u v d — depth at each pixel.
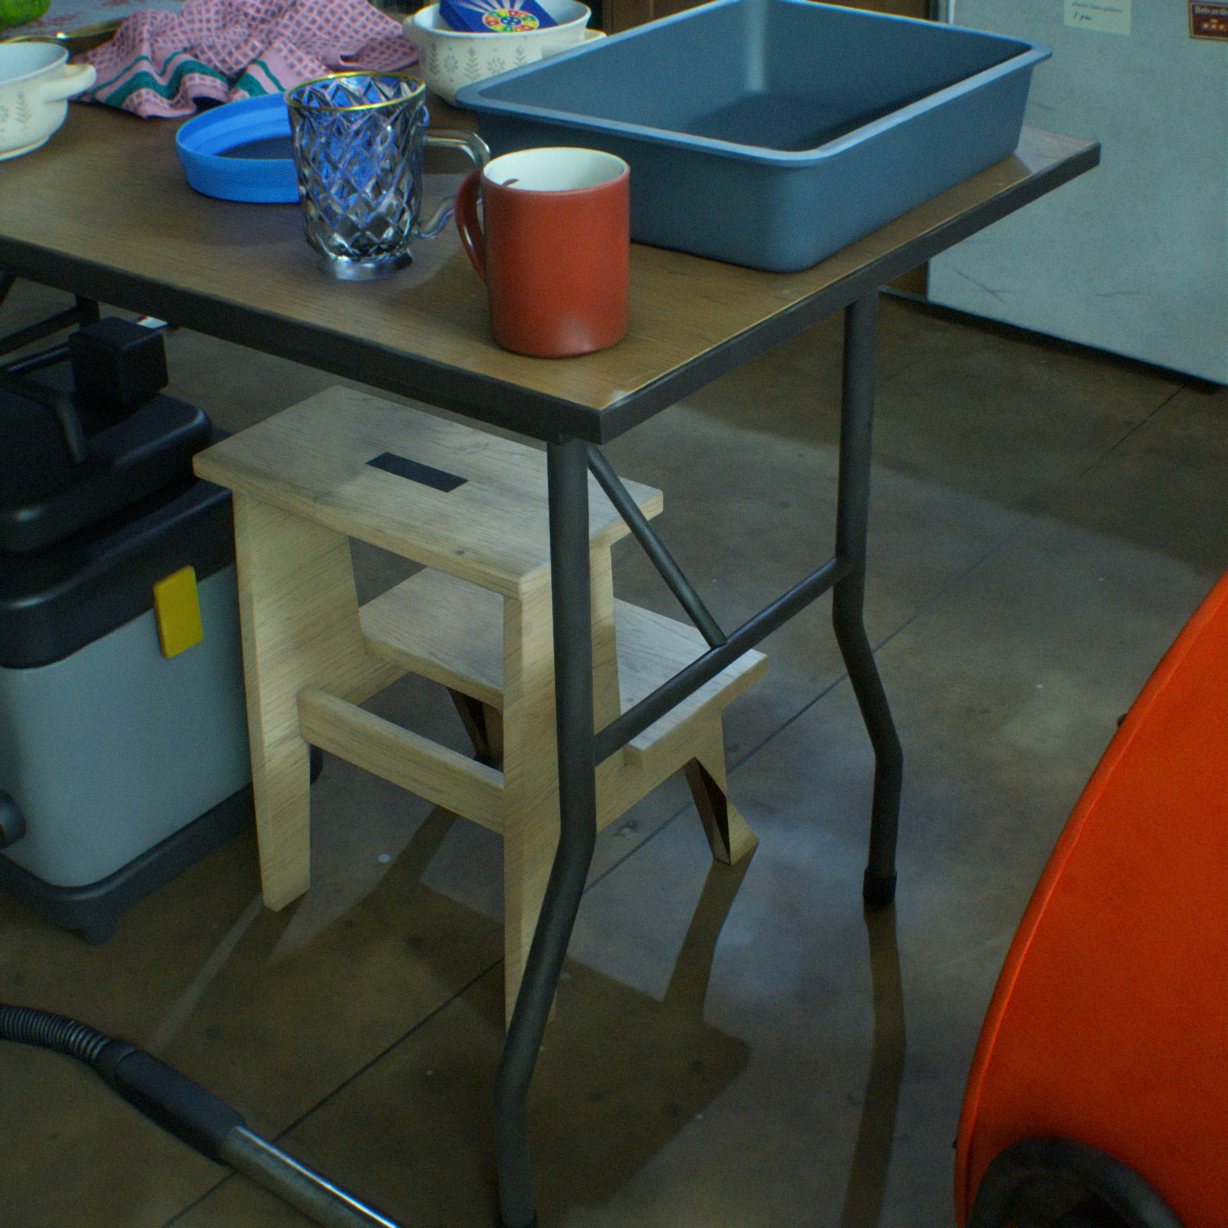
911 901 1.804
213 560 1.687
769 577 2.328
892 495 2.508
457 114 1.447
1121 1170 0.846
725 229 1.138
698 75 1.407
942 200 1.260
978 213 1.252
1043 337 2.965
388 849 1.883
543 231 0.991
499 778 1.612
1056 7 2.611
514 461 1.563
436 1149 1.538
